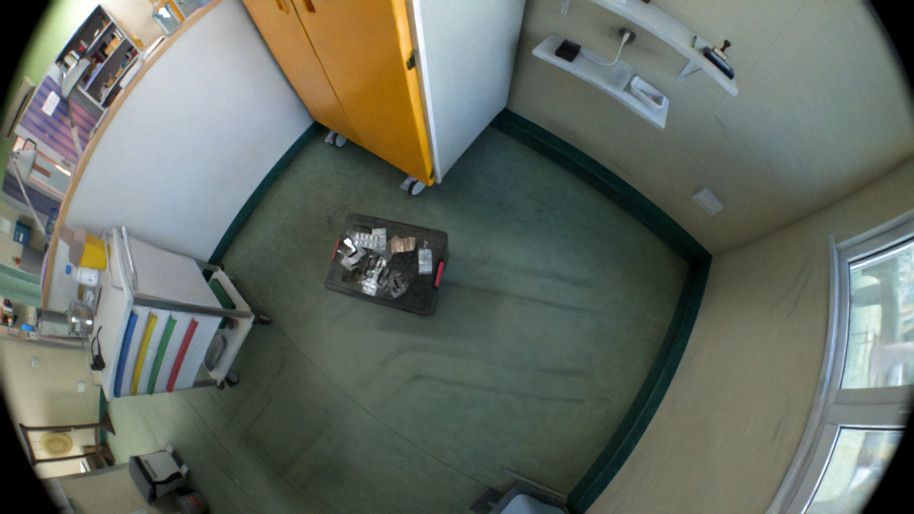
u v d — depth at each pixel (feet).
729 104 1.854
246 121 3.317
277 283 4.167
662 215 4.273
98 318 1.139
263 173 4.317
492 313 4.061
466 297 4.129
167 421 3.115
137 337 1.428
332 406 3.625
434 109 2.580
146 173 2.003
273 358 3.802
